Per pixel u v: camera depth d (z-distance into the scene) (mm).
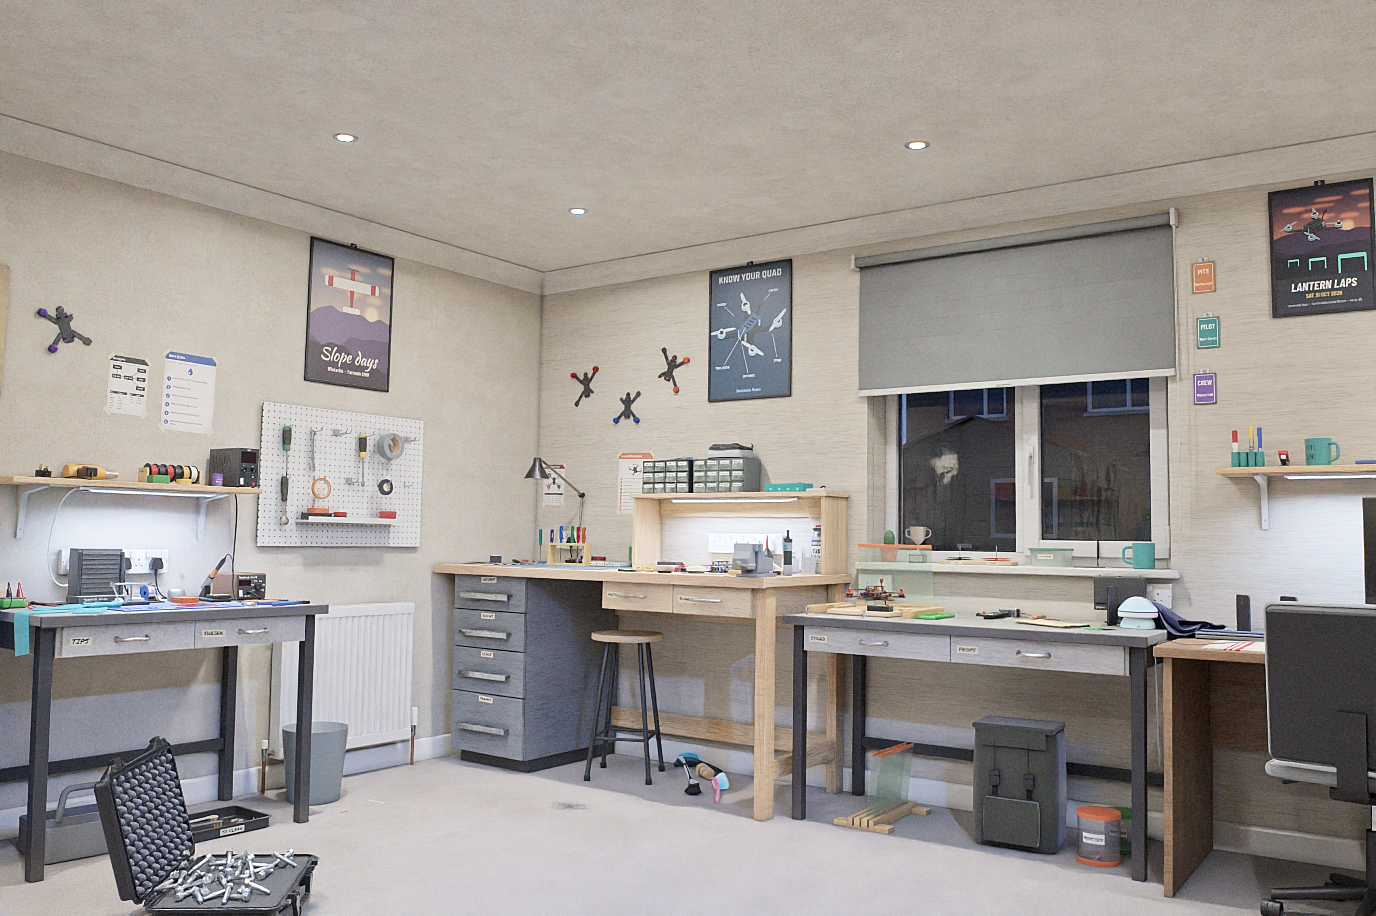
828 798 4383
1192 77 3125
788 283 4864
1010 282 4256
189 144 3815
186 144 3815
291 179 4194
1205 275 3844
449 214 4641
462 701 4944
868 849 3661
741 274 5016
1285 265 3692
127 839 2608
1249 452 3643
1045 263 4180
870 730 4484
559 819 3991
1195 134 3565
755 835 3819
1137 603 3624
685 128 3619
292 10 2815
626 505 5322
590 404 5506
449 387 5215
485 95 3365
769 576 4082
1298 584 3606
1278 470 3473
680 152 3848
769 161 3925
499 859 3481
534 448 5677
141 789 2757
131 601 3587
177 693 4058
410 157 3935
